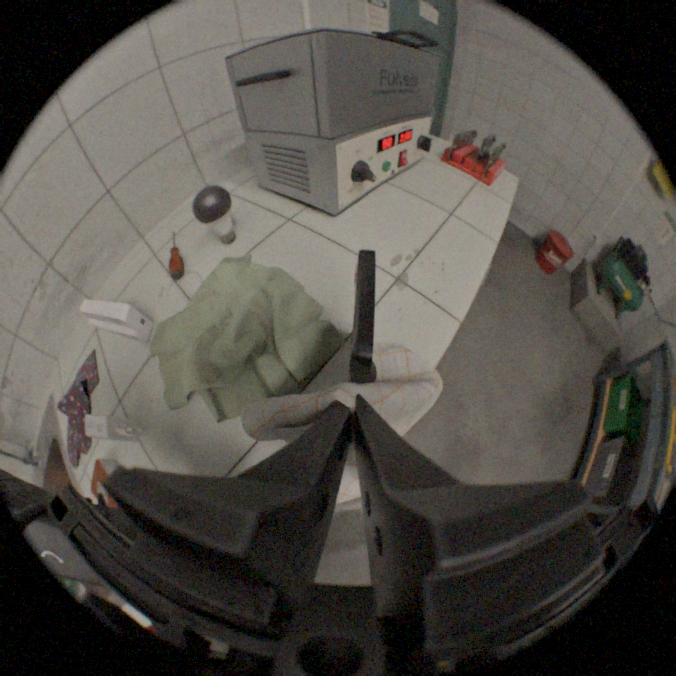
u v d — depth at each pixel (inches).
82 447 7.73
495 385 40.53
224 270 10.25
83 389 8.90
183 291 12.08
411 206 14.01
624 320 36.59
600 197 24.48
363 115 8.20
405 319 10.72
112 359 10.57
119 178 9.49
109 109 4.10
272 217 14.01
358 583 26.23
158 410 9.35
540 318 45.78
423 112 11.06
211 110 11.41
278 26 6.15
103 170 7.69
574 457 30.31
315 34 3.08
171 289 12.24
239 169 17.79
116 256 13.56
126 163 9.12
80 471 7.18
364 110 7.94
